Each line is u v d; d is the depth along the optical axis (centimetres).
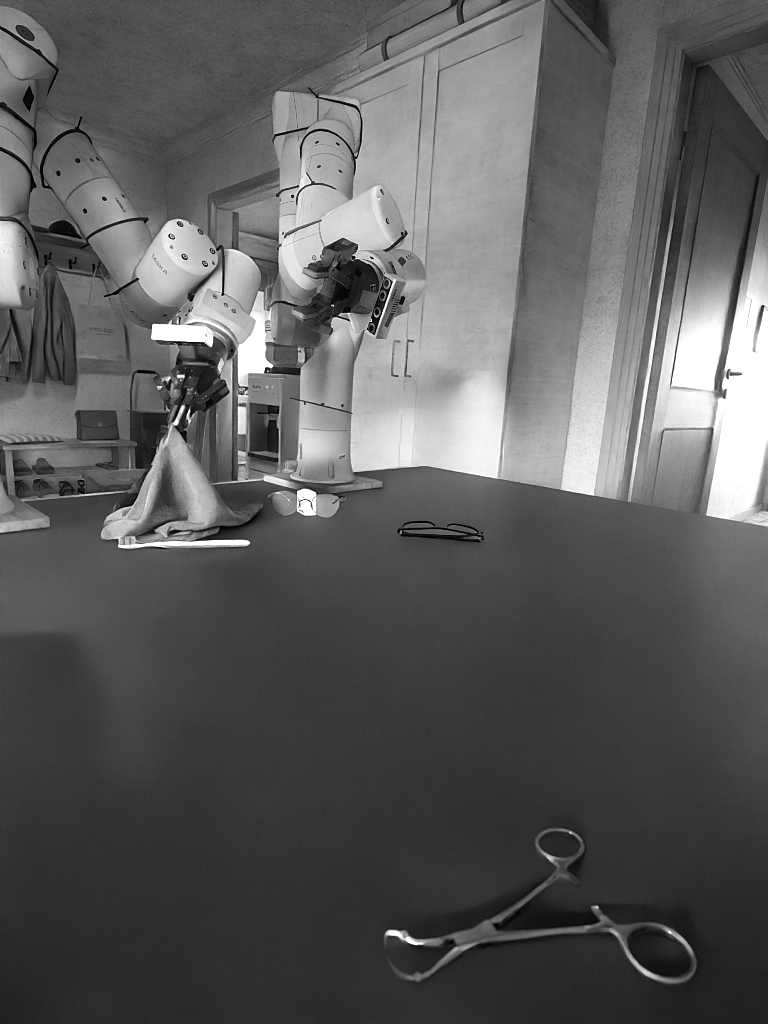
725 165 218.2
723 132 208.8
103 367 416.3
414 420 216.7
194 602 62.0
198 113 353.6
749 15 169.6
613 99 200.1
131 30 271.8
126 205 100.8
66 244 378.3
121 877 27.8
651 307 202.3
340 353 128.0
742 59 266.2
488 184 184.1
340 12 249.6
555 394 211.2
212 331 89.6
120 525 83.1
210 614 59.1
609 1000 23.4
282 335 124.5
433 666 50.8
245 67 298.2
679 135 192.0
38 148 96.2
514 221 178.6
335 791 34.5
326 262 76.2
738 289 253.0
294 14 252.8
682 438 242.6
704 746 41.3
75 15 262.8
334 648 53.2
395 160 209.5
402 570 77.1
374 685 47.0
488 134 182.1
